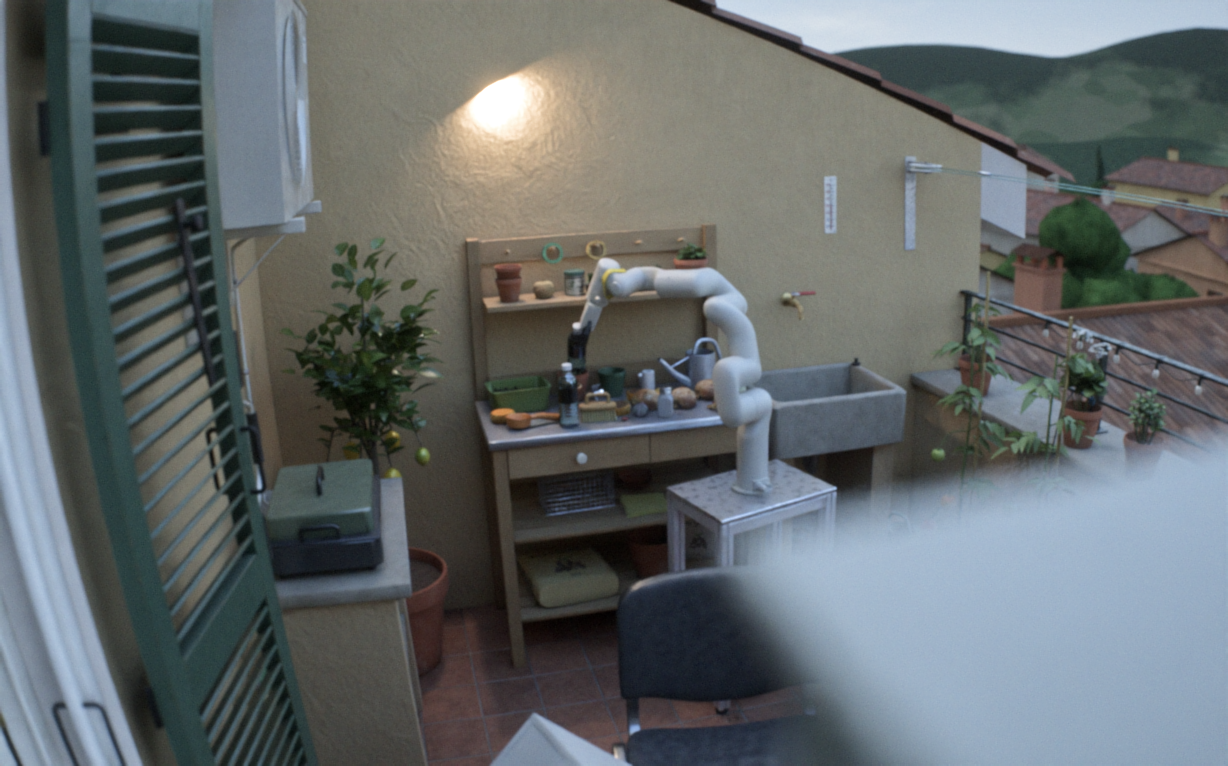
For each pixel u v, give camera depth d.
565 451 2.952
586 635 3.325
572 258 3.296
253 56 1.694
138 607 1.117
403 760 2.215
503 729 2.766
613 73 3.161
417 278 3.168
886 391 3.283
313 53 2.869
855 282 3.616
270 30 1.690
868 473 3.430
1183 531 0.150
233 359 1.515
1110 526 0.155
